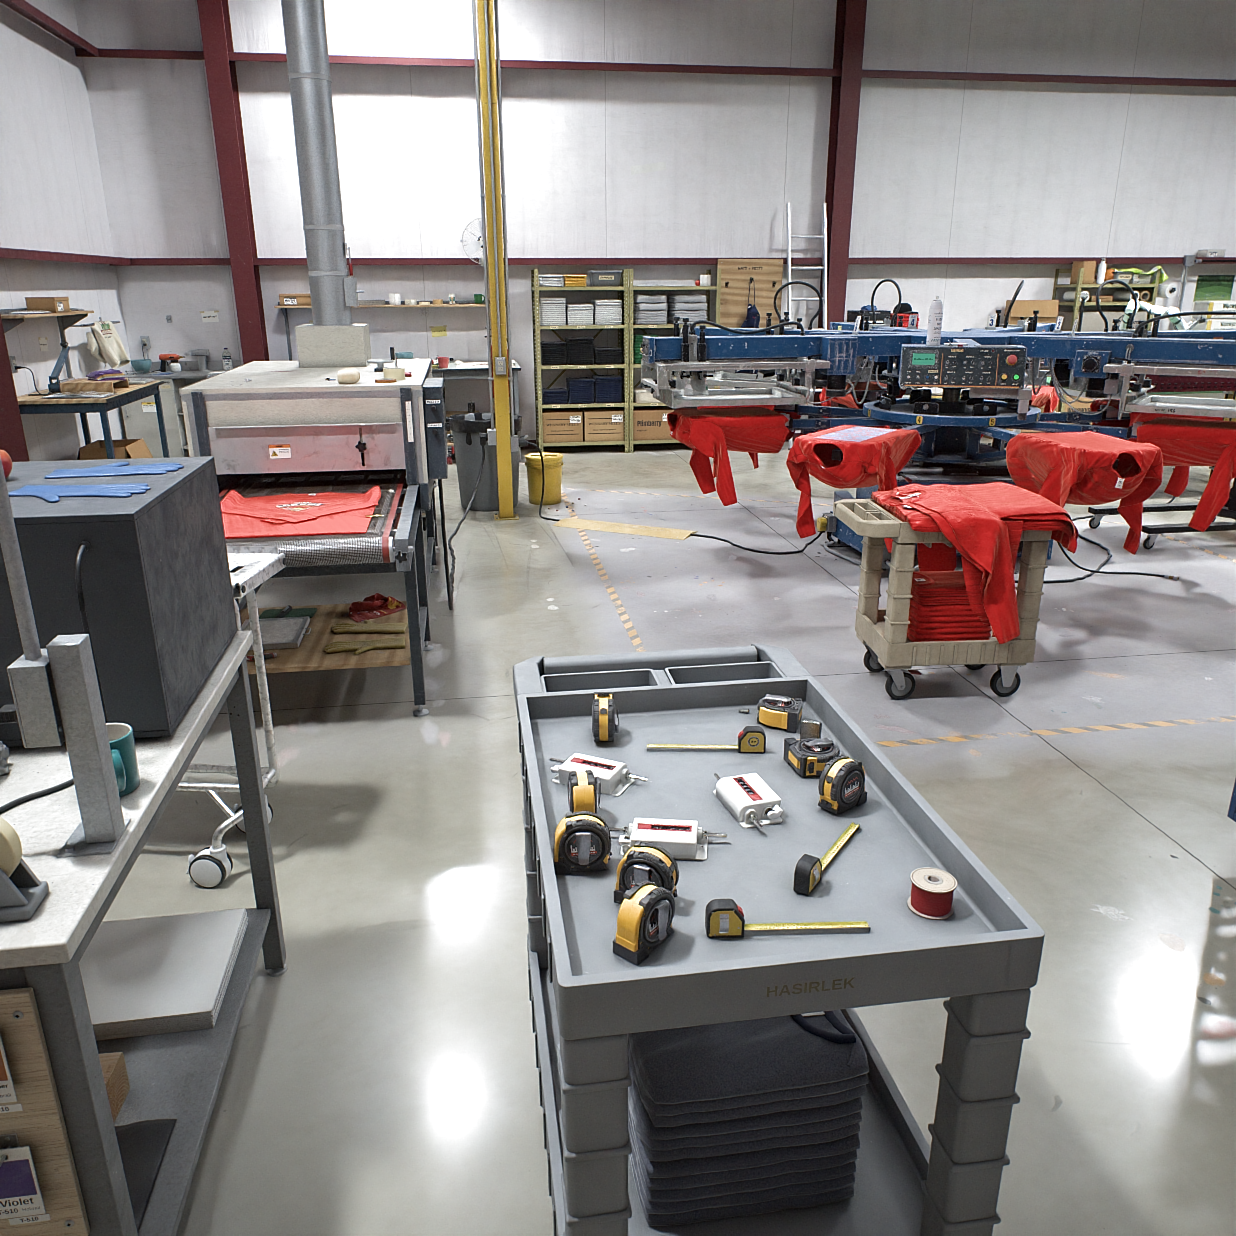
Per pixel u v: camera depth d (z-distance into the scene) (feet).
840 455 16.251
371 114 30.369
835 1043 5.133
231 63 29.332
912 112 32.737
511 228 32.012
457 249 31.968
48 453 24.992
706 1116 4.923
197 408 13.434
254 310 30.803
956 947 4.106
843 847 5.150
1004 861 9.732
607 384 32.695
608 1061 4.038
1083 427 18.915
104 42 28.746
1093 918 8.855
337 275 16.684
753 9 31.039
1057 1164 6.388
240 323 30.868
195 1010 6.633
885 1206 5.266
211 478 6.787
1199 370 16.937
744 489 27.371
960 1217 4.649
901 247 34.095
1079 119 33.625
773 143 32.391
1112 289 35.714
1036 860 9.747
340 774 11.524
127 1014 6.600
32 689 4.231
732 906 4.404
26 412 22.572
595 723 6.213
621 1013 3.954
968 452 19.564
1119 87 33.487
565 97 31.030
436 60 29.597
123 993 6.796
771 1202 5.210
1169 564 19.926
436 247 31.854
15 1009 3.961
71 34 26.286
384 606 14.835
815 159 32.748
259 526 11.797
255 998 7.908
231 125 29.025
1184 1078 7.072
